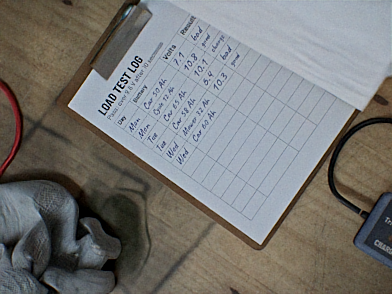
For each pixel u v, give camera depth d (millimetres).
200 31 746
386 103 704
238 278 711
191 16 750
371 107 706
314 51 319
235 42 737
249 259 711
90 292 700
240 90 729
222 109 731
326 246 698
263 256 709
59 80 775
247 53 733
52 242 749
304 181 705
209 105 734
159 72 749
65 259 743
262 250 710
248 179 716
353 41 273
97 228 737
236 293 709
